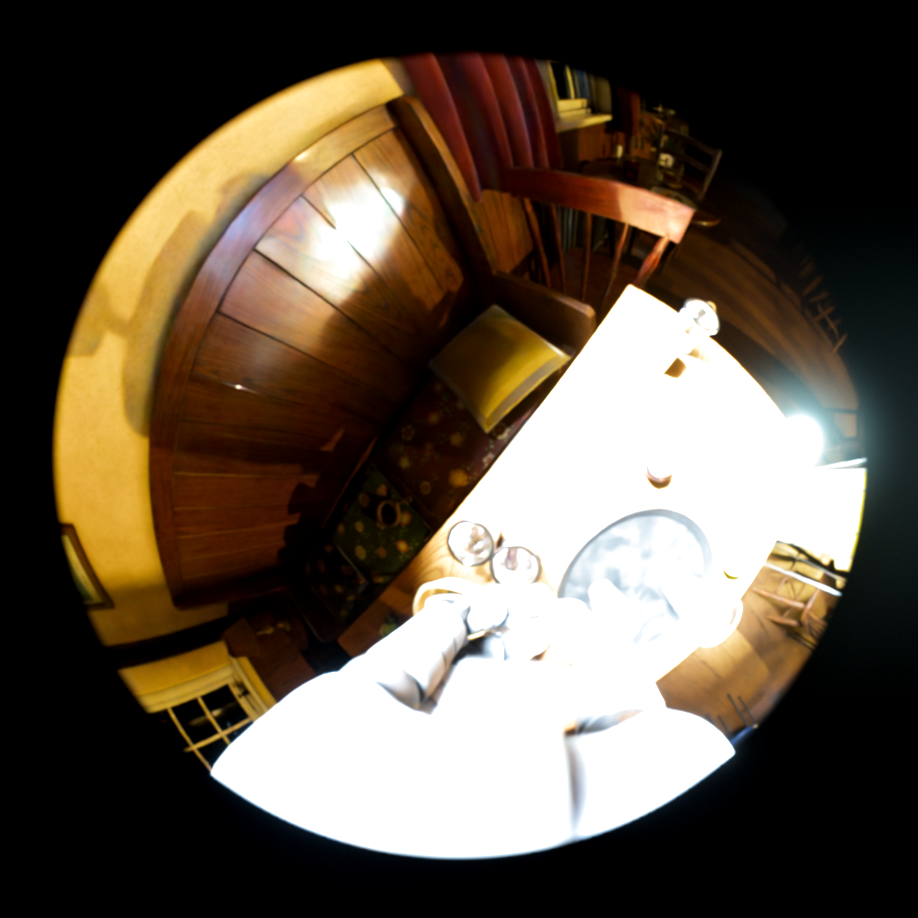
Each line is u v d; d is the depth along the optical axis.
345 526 0.877
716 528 0.252
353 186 0.213
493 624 0.098
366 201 0.256
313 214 0.215
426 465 0.761
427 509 0.771
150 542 0.243
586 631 0.073
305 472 0.665
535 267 0.883
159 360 0.167
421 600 0.372
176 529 0.305
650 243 0.859
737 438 0.245
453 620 0.080
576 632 0.081
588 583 0.336
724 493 0.252
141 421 0.173
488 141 0.209
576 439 0.376
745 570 0.170
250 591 0.624
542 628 0.112
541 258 0.525
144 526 0.221
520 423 0.686
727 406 0.259
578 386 0.383
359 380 0.616
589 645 0.065
